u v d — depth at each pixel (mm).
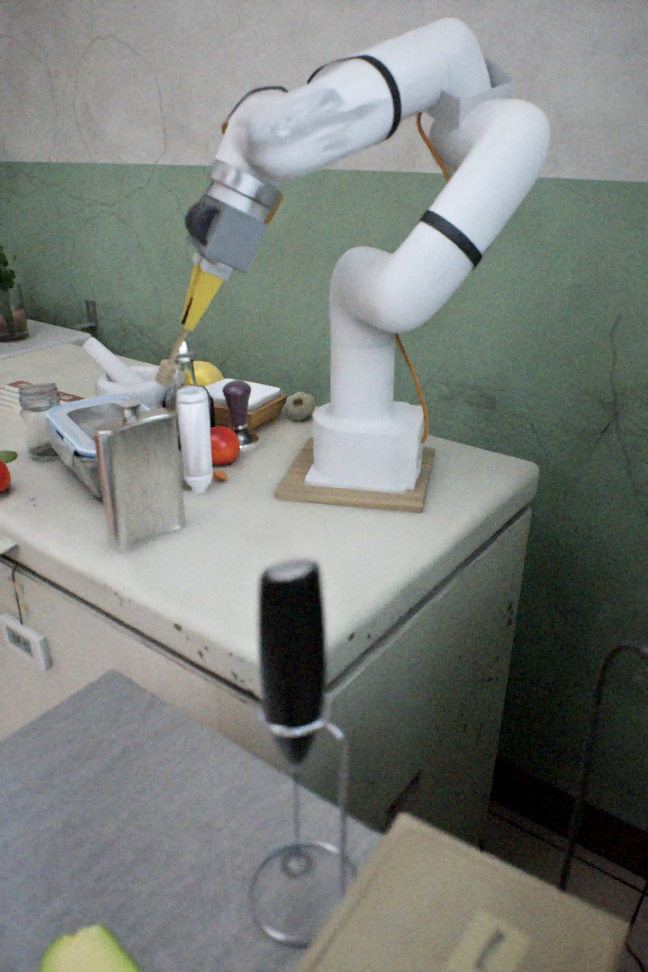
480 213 736
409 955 326
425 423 937
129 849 468
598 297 1050
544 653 1330
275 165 703
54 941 386
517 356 1158
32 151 1707
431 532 842
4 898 435
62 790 510
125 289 1678
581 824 1420
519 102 733
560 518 1213
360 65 702
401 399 1322
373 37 1112
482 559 927
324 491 913
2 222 1883
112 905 433
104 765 531
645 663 1212
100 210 1634
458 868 367
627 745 1291
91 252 1705
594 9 922
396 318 765
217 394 1181
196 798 505
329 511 889
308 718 367
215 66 1308
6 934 415
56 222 1746
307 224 1310
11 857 461
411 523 862
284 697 357
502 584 1019
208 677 720
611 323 1052
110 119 1514
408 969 320
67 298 1826
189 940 414
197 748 547
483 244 757
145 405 1068
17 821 486
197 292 790
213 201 774
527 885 357
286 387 1482
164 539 828
